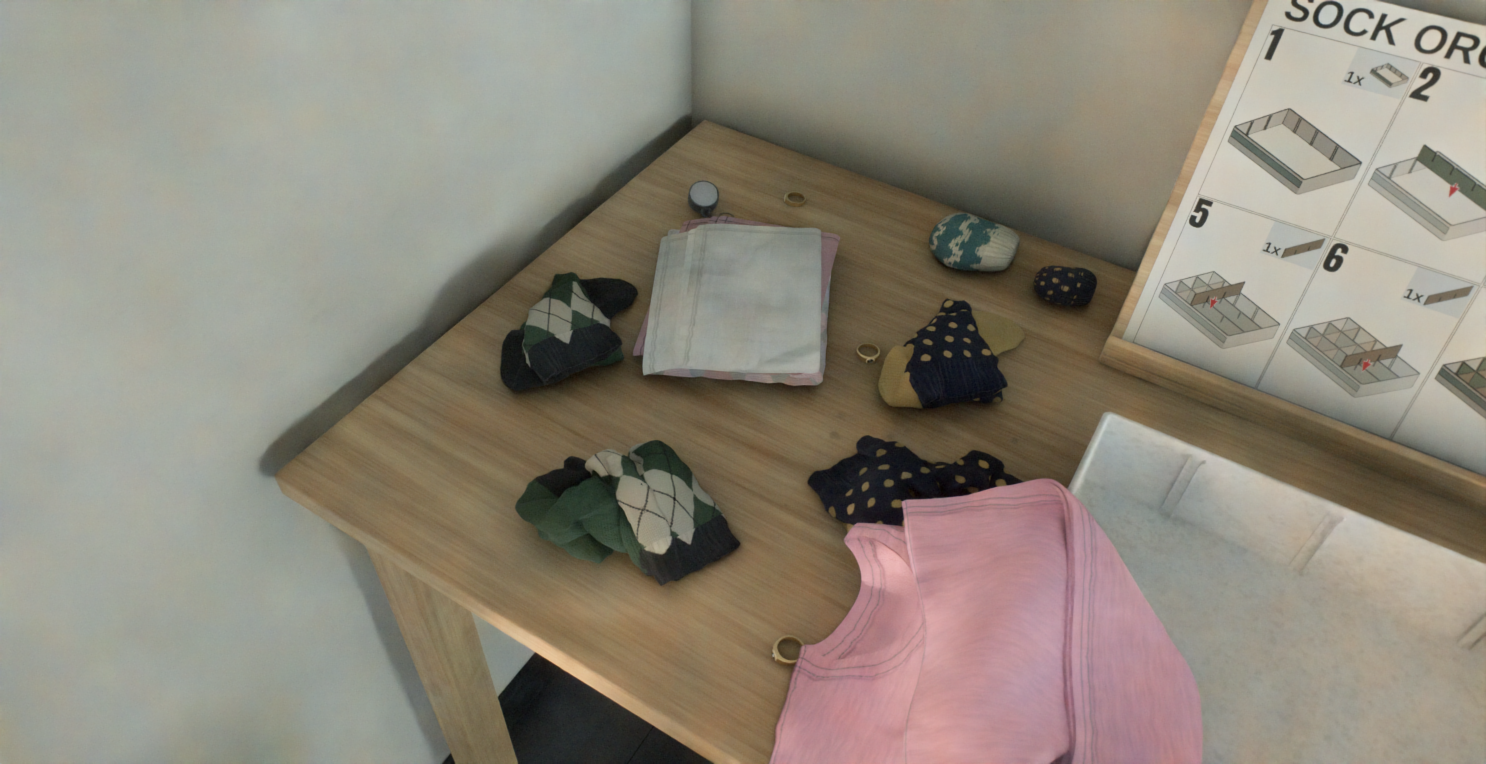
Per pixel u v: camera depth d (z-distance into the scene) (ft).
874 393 2.689
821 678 2.079
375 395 2.649
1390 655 2.151
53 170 1.815
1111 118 2.892
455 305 2.977
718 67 3.552
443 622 2.939
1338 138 2.401
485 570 2.274
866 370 2.749
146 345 2.124
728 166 3.433
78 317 1.967
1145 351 2.700
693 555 2.280
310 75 2.214
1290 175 2.471
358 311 2.634
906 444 2.564
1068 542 2.028
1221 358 2.672
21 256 1.826
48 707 2.273
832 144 3.488
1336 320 2.515
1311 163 2.442
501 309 2.896
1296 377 2.597
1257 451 2.569
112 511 2.214
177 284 2.130
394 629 3.382
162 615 2.460
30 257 1.841
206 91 2.014
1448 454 2.481
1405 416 2.502
